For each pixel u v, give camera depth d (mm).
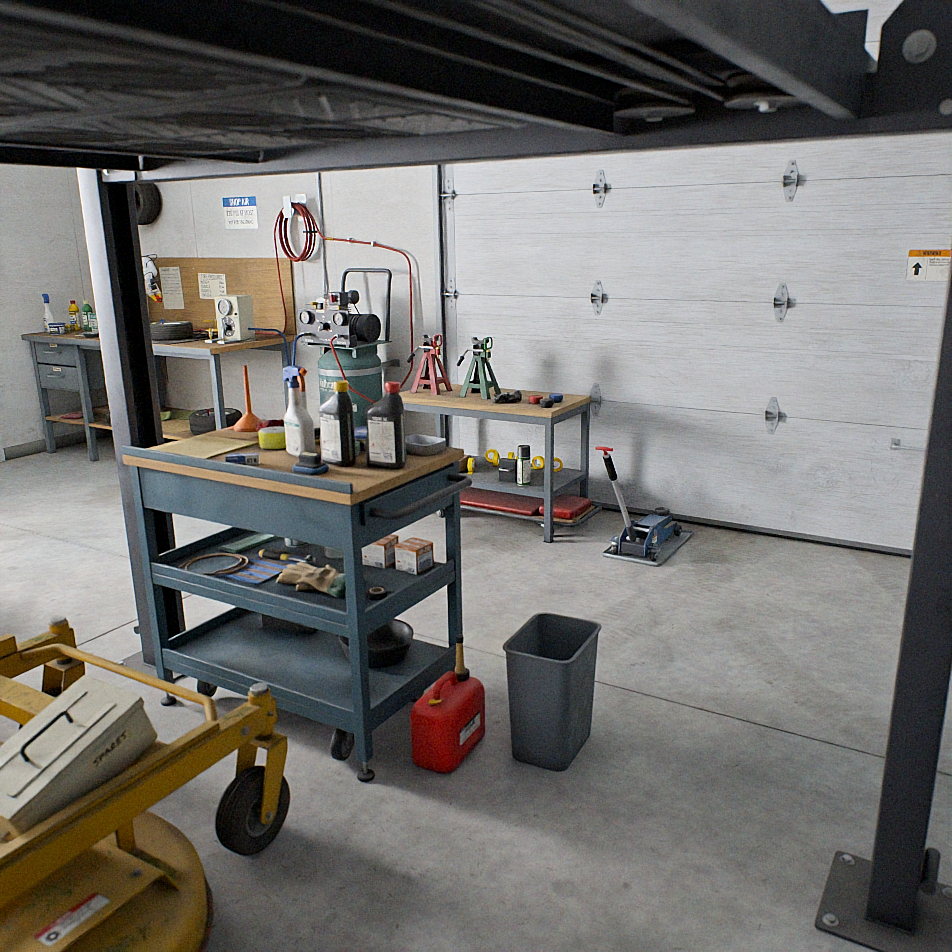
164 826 1983
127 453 2616
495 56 1375
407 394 4589
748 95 1470
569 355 4635
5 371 5968
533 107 1499
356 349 4935
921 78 1498
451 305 4934
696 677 2979
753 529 4345
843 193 3771
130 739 1880
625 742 2609
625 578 3832
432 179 4759
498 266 4722
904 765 1791
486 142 1955
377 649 2827
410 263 5039
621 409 4557
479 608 3552
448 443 5199
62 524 4679
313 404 5738
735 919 1936
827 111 1443
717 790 2380
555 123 1544
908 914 1865
